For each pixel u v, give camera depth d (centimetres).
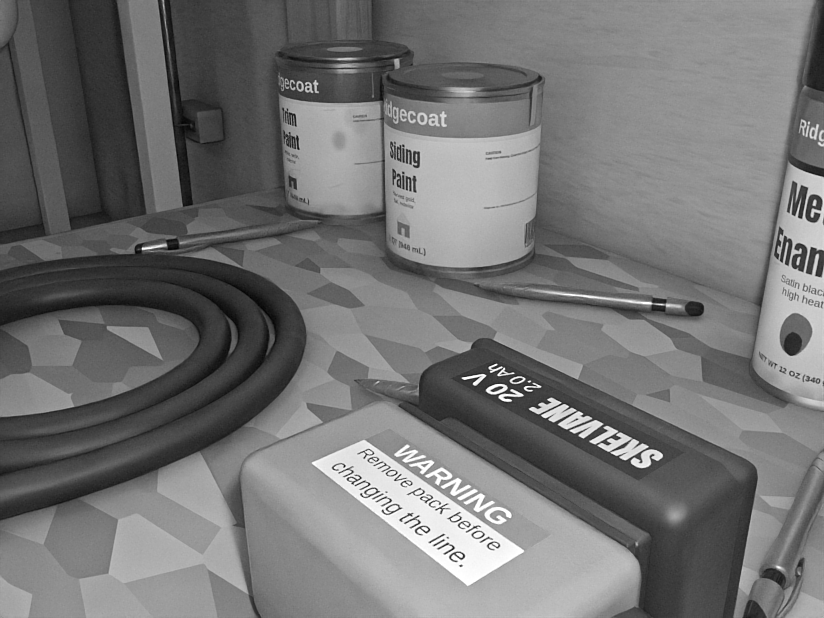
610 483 24.9
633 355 47.6
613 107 60.0
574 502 25.2
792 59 49.1
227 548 33.2
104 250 62.6
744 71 51.6
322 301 54.3
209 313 48.7
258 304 52.5
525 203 57.5
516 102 53.8
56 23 141.2
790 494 36.2
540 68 64.3
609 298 52.8
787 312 41.8
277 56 65.6
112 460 36.0
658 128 57.5
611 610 21.6
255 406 40.8
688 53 54.3
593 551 22.3
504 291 54.7
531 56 64.7
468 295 55.1
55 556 32.8
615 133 60.4
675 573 24.1
